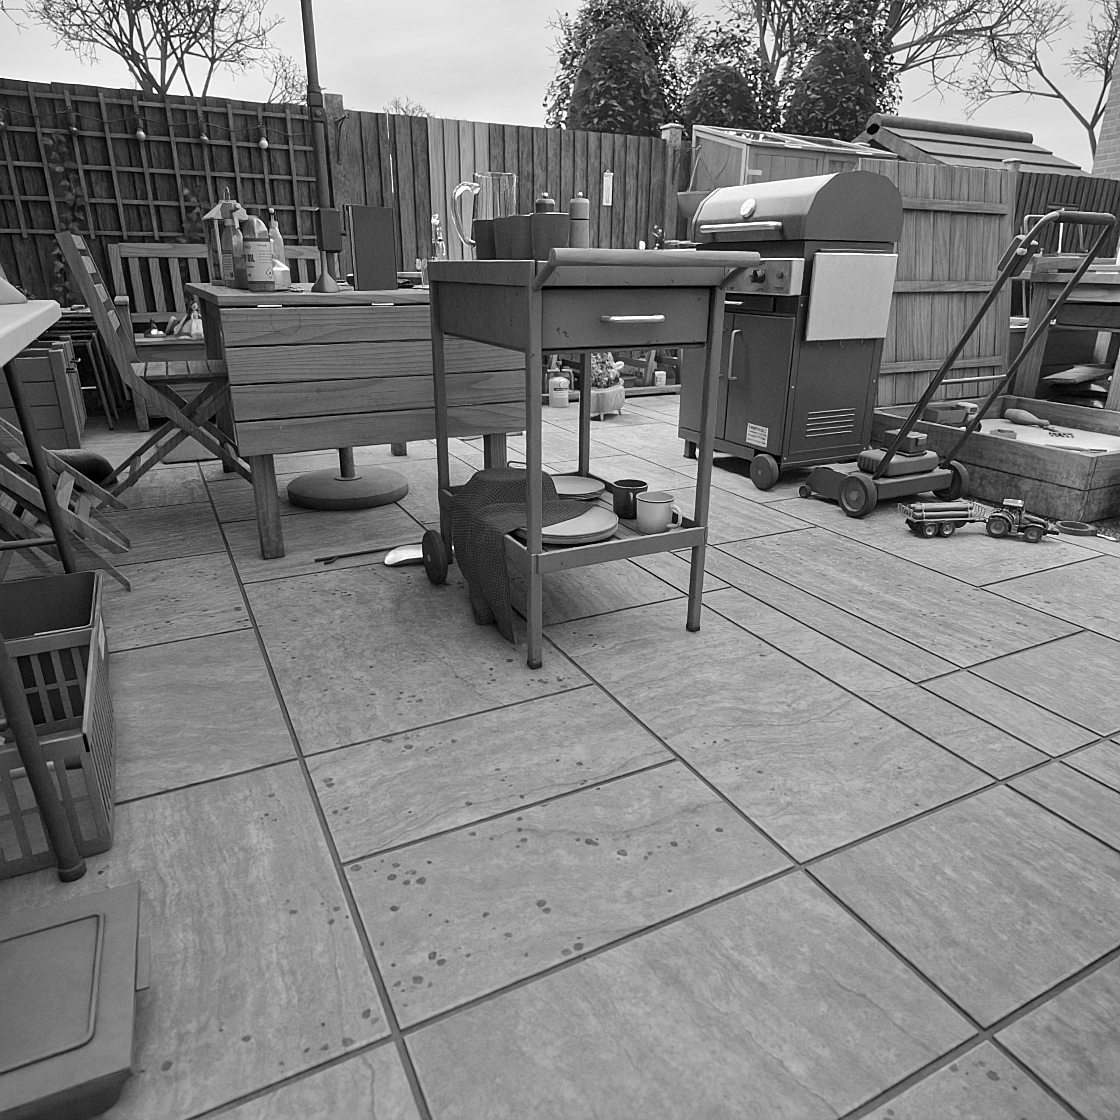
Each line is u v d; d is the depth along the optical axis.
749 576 2.227
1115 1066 0.865
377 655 1.761
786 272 2.786
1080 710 1.565
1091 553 2.429
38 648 1.387
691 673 1.694
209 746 1.425
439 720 1.512
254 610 1.984
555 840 1.199
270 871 1.134
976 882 1.124
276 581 2.166
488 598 1.841
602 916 1.059
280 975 0.968
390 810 1.262
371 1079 0.846
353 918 1.059
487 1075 0.850
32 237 4.104
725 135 5.244
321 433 2.203
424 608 2.004
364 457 3.560
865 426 3.167
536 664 1.701
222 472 3.286
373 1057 0.869
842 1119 0.814
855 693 1.621
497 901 1.083
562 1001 0.937
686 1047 0.883
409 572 2.237
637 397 5.242
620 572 2.249
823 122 11.625
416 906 1.072
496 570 1.782
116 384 4.026
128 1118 0.805
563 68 11.149
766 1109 0.819
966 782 1.342
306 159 4.562
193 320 4.098
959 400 3.695
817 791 1.316
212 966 0.980
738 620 1.950
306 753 1.407
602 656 1.765
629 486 1.970
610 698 1.603
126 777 1.336
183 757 1.393
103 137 4.108
